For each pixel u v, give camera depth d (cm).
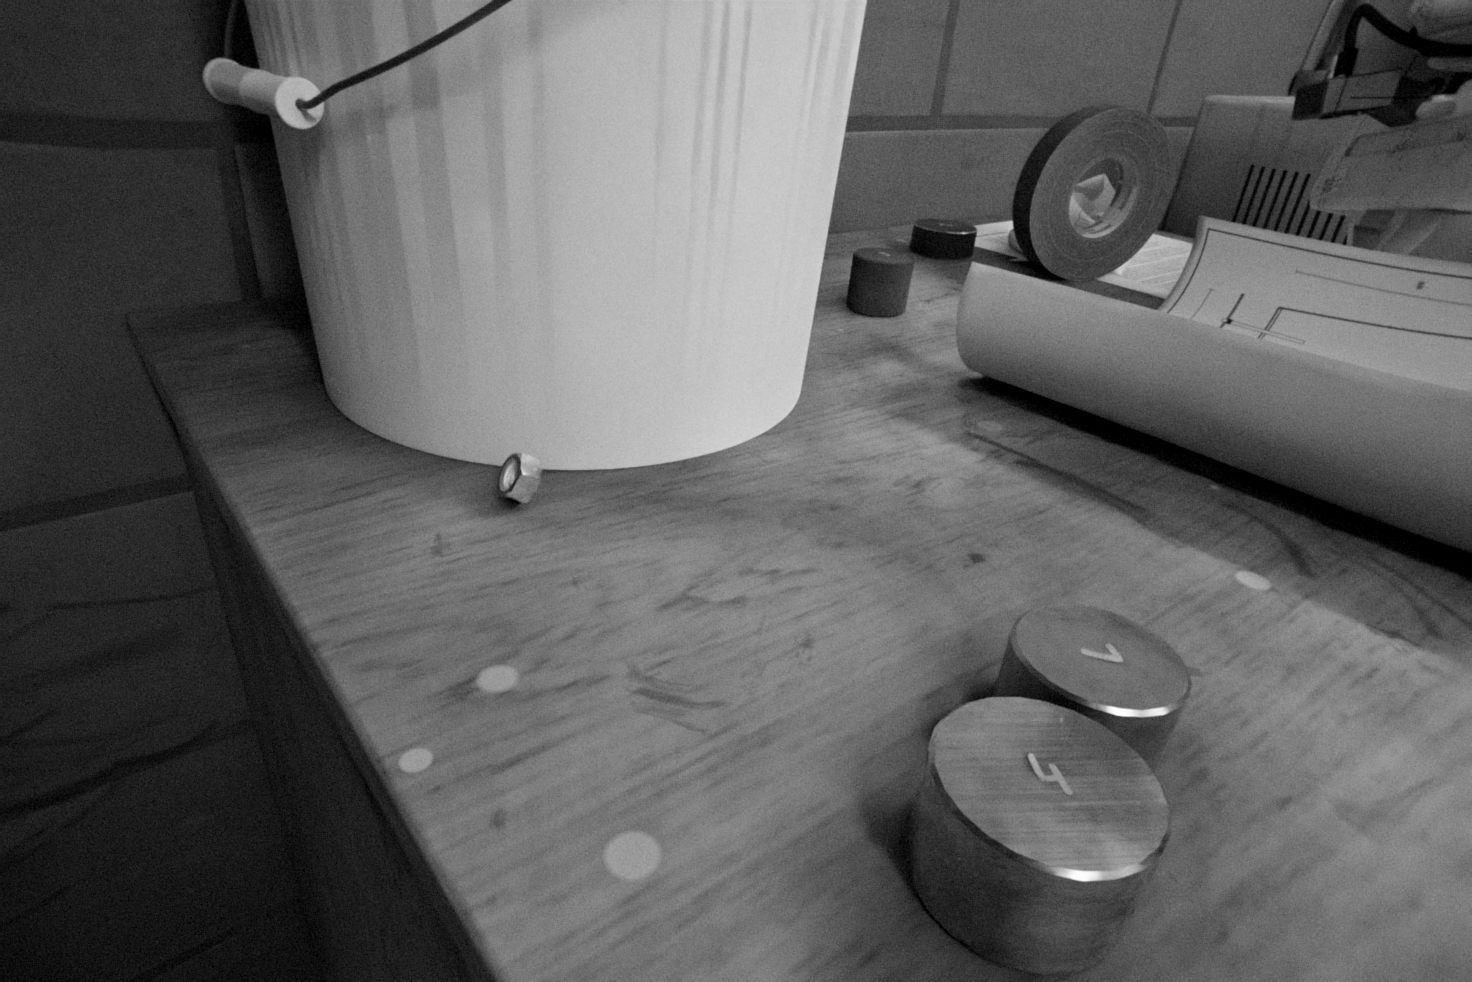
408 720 24.9
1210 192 102.5
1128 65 108.6
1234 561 36.1
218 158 52.8
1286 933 20.9
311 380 45.6
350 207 34.7
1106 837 18.6
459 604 29.8
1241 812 24.1
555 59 30.2
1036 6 93.3
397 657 27.2
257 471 36.8
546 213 32.9
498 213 32.9
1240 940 20.6
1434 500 35.0
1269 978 19.8
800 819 22.8
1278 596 34.0
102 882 68.2
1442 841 23.9
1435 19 58.3
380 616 28.9
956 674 28.4
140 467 57.2
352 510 34.6
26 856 63.8
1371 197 65.3
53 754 61.5
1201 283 66.9
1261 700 28.4
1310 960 20.3
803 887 21.0
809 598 31.5
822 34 35.0
